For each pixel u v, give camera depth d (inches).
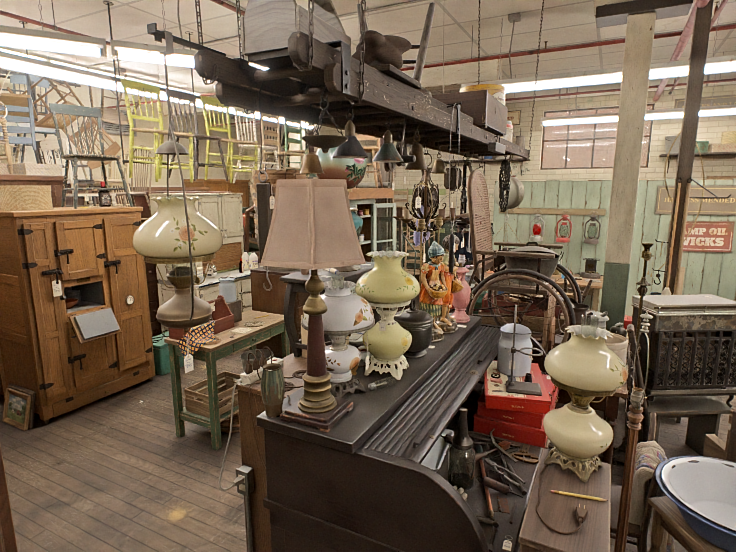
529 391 76.32
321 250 50.75
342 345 65.32
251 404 73.38
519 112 291.21
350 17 173.01
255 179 152.16
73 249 143.68
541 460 58.92
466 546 49.38
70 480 115.20
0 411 151.17
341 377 65.13
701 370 116.18
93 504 106.39
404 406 65.88
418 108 68.42
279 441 59.52
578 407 55.46
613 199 141.85
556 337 117.40
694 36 125.42
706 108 233.89
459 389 68.87
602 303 148.08
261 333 141.62
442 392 70.28
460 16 172.27
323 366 58.28
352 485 55.18
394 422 61.28
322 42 47.87
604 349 53.11
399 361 72.55
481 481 66.16
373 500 54.10
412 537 52.42
